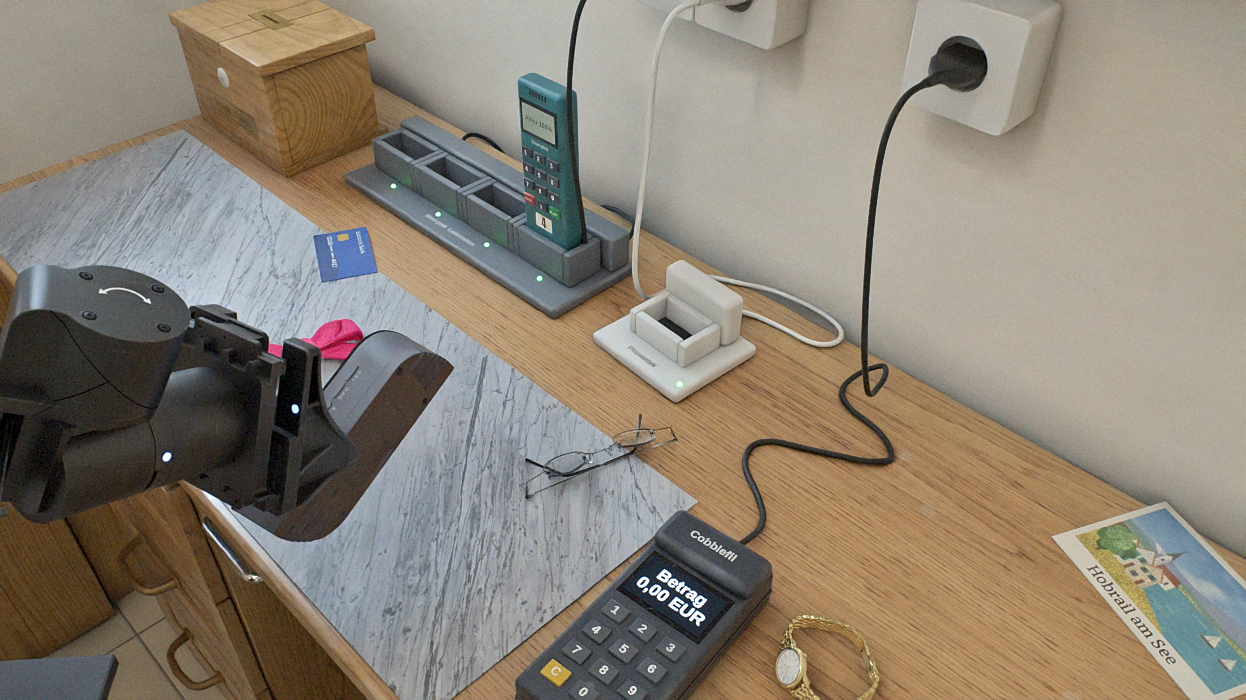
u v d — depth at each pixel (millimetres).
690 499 748
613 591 645
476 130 1212
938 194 779
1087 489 761
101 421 441
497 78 1131
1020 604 679
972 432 808
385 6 1232
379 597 678
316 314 919
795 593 685
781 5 758
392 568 697
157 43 1304
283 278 962
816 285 920
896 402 835
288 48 1056
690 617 629
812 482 765
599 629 620
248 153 1155
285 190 1092
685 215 1007
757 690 628
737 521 735
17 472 451
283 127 1080
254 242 1009
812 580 694
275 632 1146
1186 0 589
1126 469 770
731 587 640
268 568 699
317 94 1091
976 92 667
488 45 1115
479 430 803
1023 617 671
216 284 954
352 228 1034
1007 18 629
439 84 1225
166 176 1110
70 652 1597
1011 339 792
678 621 627
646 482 761
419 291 950
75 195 1078
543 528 726
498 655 644
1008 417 830
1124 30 623
